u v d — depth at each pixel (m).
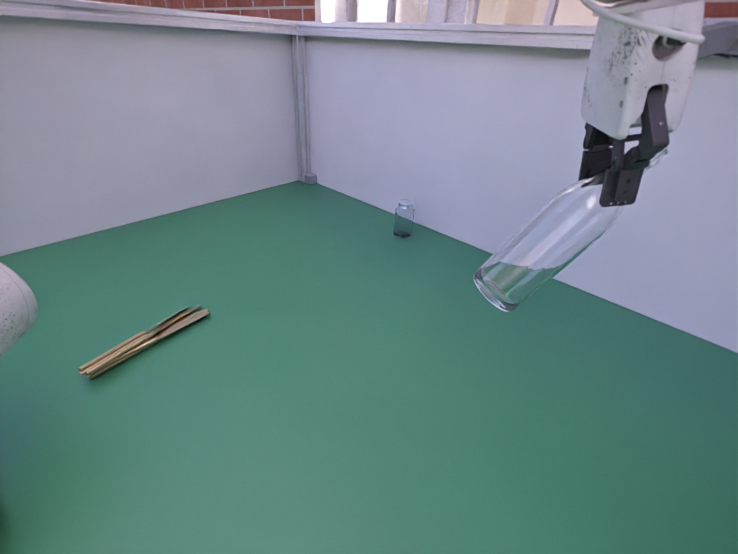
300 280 0.898
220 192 1.293
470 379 0.656
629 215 0.793
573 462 0.533
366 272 0.944
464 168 1.024
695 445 0.566
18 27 0.788
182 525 0.440
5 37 0.780
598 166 0.398
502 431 0.570
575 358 0.715
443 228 1.153
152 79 1.006
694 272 0.751
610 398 0.636
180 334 0.717
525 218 0.956
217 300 0.814
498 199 0.988
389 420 0.577
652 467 0.532
